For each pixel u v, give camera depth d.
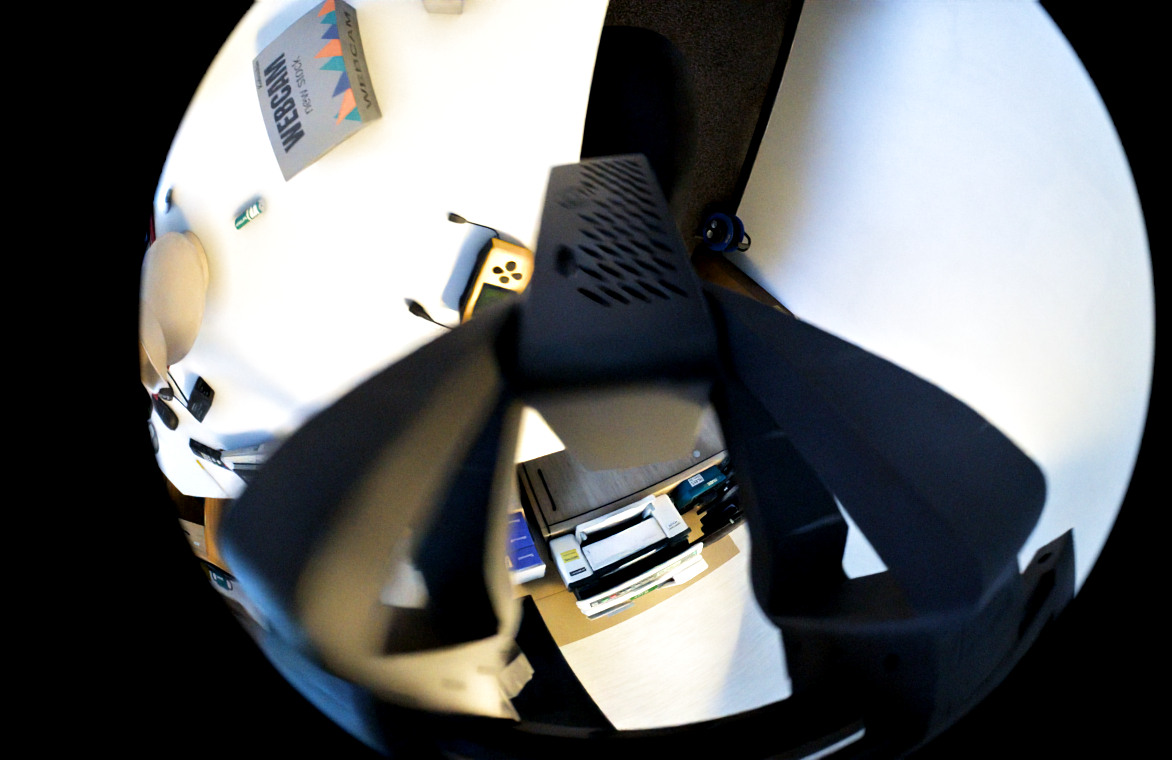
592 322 0.050
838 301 1.116
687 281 0.056
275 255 0.161
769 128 1.197
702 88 1.011
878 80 0.703
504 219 0.314
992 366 0.587
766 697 0.581
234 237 0.106
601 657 0.737
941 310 0.751
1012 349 0.515
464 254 0.313
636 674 0.692
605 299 0.053
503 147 0.262
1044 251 0.363
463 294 0.331
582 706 0.374
